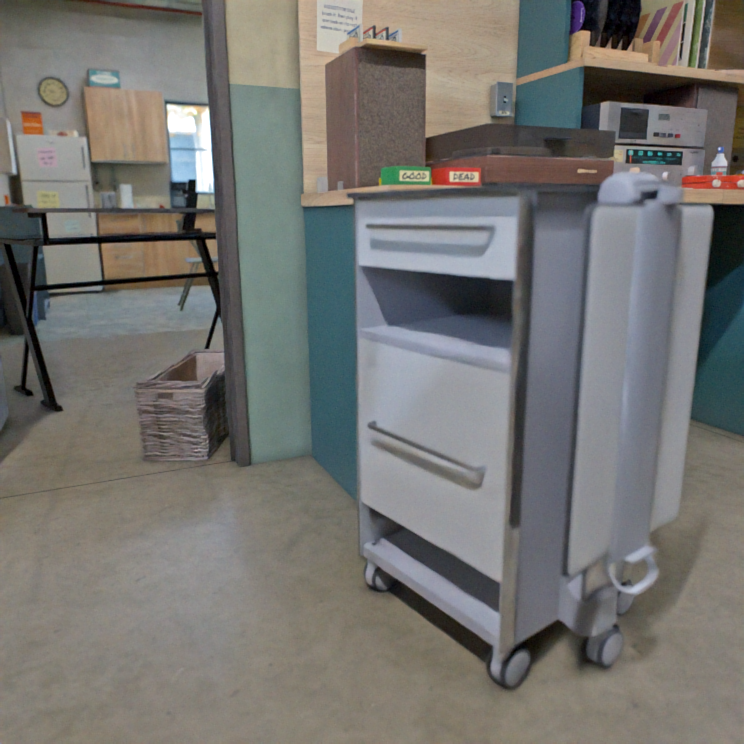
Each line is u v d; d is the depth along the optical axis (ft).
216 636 4.233
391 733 3.431
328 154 6.333
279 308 6.920
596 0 6.578
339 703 3.644
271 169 6.575
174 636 4.236
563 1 6.581
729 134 7.545
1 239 8.681
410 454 4.034
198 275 10.932
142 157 24.060
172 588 4.783
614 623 4.008
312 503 6.177
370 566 4.656
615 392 3.227
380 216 3.925
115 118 23.418
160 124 24.078
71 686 3.792
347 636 4.223
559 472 3.634
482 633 3.734
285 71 6.430
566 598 3.833
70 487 6.585
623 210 2.983
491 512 3.525
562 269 3.315
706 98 7.280
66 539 5.522
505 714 3.555
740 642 4.135
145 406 7.136
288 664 3.964
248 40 6.225
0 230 16.463
